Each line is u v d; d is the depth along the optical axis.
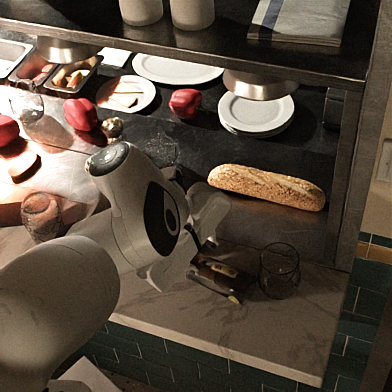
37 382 0.521
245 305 1.181
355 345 1.412
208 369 1.818
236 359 1.138
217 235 1.299
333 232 1.163
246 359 1.122
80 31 1.015
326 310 1.162
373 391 1.539
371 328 1.336
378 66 0.845
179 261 1.027
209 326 1.155
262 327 1.147
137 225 0.815
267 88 1.080
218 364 1.768
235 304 1.183
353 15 0.993
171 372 1.949
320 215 1.317
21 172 1.442
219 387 1.891
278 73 0.928
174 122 1.549
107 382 1.210
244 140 1.488
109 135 1.454
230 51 0.949
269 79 1.075
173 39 0.981
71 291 0.551
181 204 0.950
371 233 1.107
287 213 1.327
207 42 0.969
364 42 0.942
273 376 1.692
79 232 0.848
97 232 0.835
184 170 1.434
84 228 0.849
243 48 0.952
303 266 1.232
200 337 1.141
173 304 1.193
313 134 1.550
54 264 0.563
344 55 0.923
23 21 1.047
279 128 1.532
